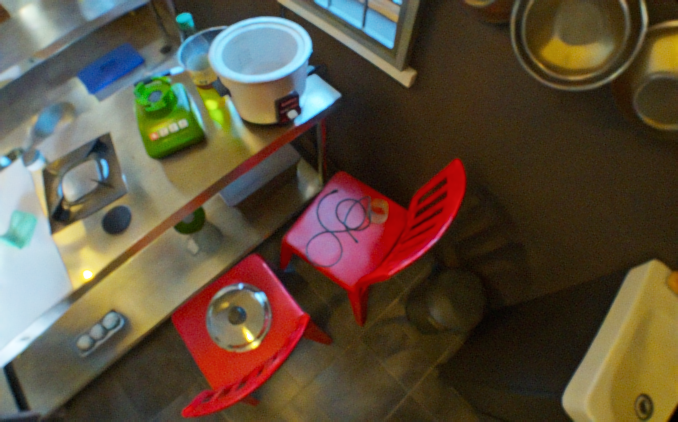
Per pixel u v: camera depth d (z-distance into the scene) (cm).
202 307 105.2
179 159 88.1
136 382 128.6
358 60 100.6
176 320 102.6
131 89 101.2
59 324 120.0
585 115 55.5
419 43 77.4
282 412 126.1
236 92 79.1
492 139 78.9
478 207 100.5
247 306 103.7
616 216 62.0
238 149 89.7
